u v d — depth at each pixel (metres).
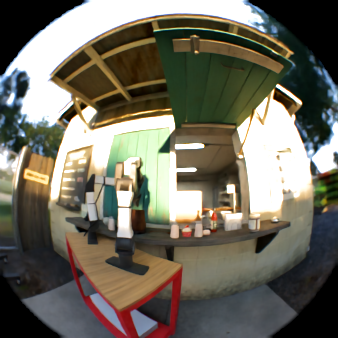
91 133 1.345
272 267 0.572
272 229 0.486
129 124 1.255
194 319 0.371
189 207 1.164
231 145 2.410
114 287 0.209
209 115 0.844
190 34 0.177
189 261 0.809
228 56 0.253
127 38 0.392
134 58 0.675
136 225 0.698
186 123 1.007
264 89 0.373
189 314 0.449
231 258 0.745
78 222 0.722
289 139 0.875
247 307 0.308
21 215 0.595
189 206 1.166
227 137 2.132
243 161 0.990
